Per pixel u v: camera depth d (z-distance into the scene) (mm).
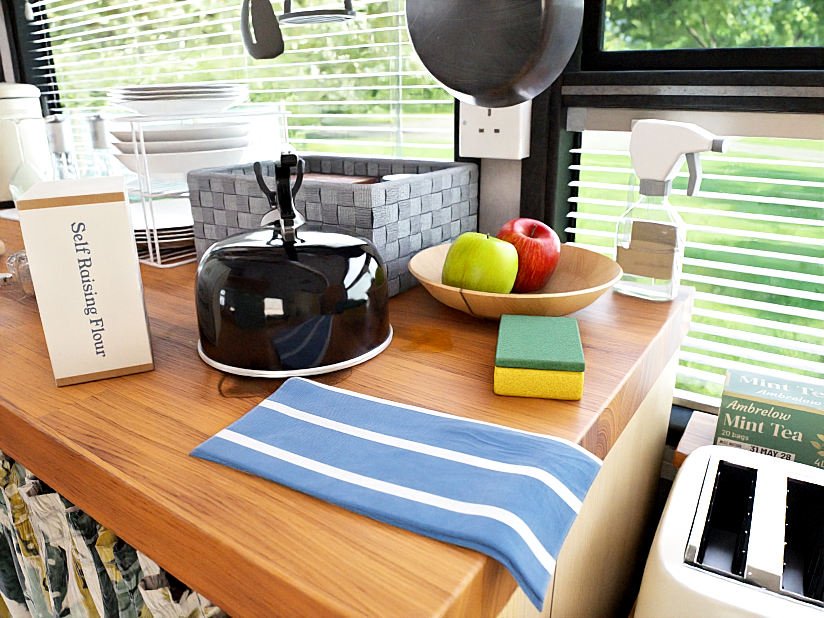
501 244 590
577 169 803
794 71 589
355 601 269
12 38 1431
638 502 682
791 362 685
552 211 778
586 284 644
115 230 456
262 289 463
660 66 701
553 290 667
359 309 494
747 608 379
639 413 585
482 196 825
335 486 344
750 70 613
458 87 622
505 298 533
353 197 622
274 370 479
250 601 308
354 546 303
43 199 429
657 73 662
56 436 404
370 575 284
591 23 730
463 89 620
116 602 452
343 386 471
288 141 1027
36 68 1477
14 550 567
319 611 273
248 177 697
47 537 463
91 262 455
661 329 575
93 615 485
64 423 420
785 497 483
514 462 364
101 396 459
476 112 756
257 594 301
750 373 662
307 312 469
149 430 411
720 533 547
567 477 355
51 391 467
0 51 1489
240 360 483
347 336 491
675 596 402
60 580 476
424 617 260
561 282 672
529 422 416
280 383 476
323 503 335
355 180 828
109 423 420
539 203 778
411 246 686
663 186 616
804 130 606
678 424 767
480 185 822
